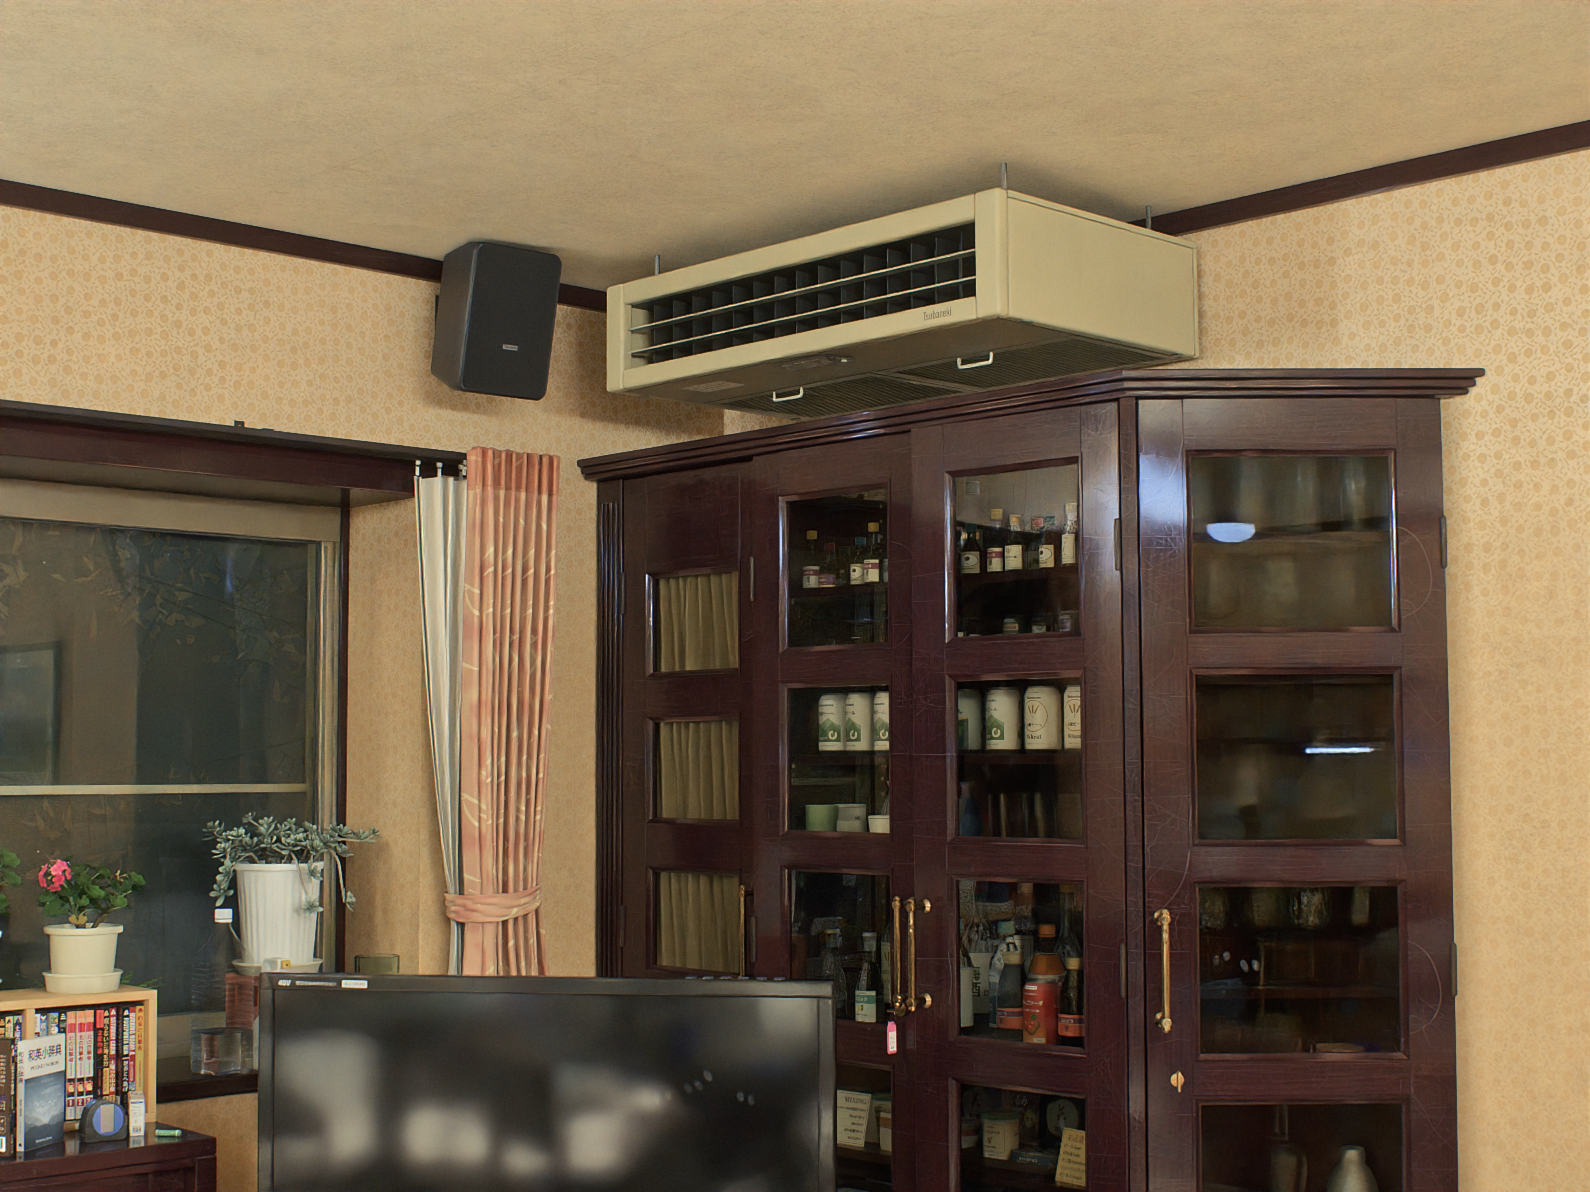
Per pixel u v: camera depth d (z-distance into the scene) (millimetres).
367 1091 3384
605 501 4687
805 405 4540
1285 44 3097
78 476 4057
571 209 4030
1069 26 3023
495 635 4289
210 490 4279
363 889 4485
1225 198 3960
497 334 4252
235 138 3549
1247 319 3948
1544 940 3462
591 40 3077
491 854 4247
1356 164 3728
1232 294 3975
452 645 4364
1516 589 3531
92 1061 3629
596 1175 3321
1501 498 3559
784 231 4207
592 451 4715
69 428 3862
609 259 4437
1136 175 3803
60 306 3865
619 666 4623
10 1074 3339
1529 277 3540
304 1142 3392
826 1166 3267
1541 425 3513
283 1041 3410
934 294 3878
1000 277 3608
